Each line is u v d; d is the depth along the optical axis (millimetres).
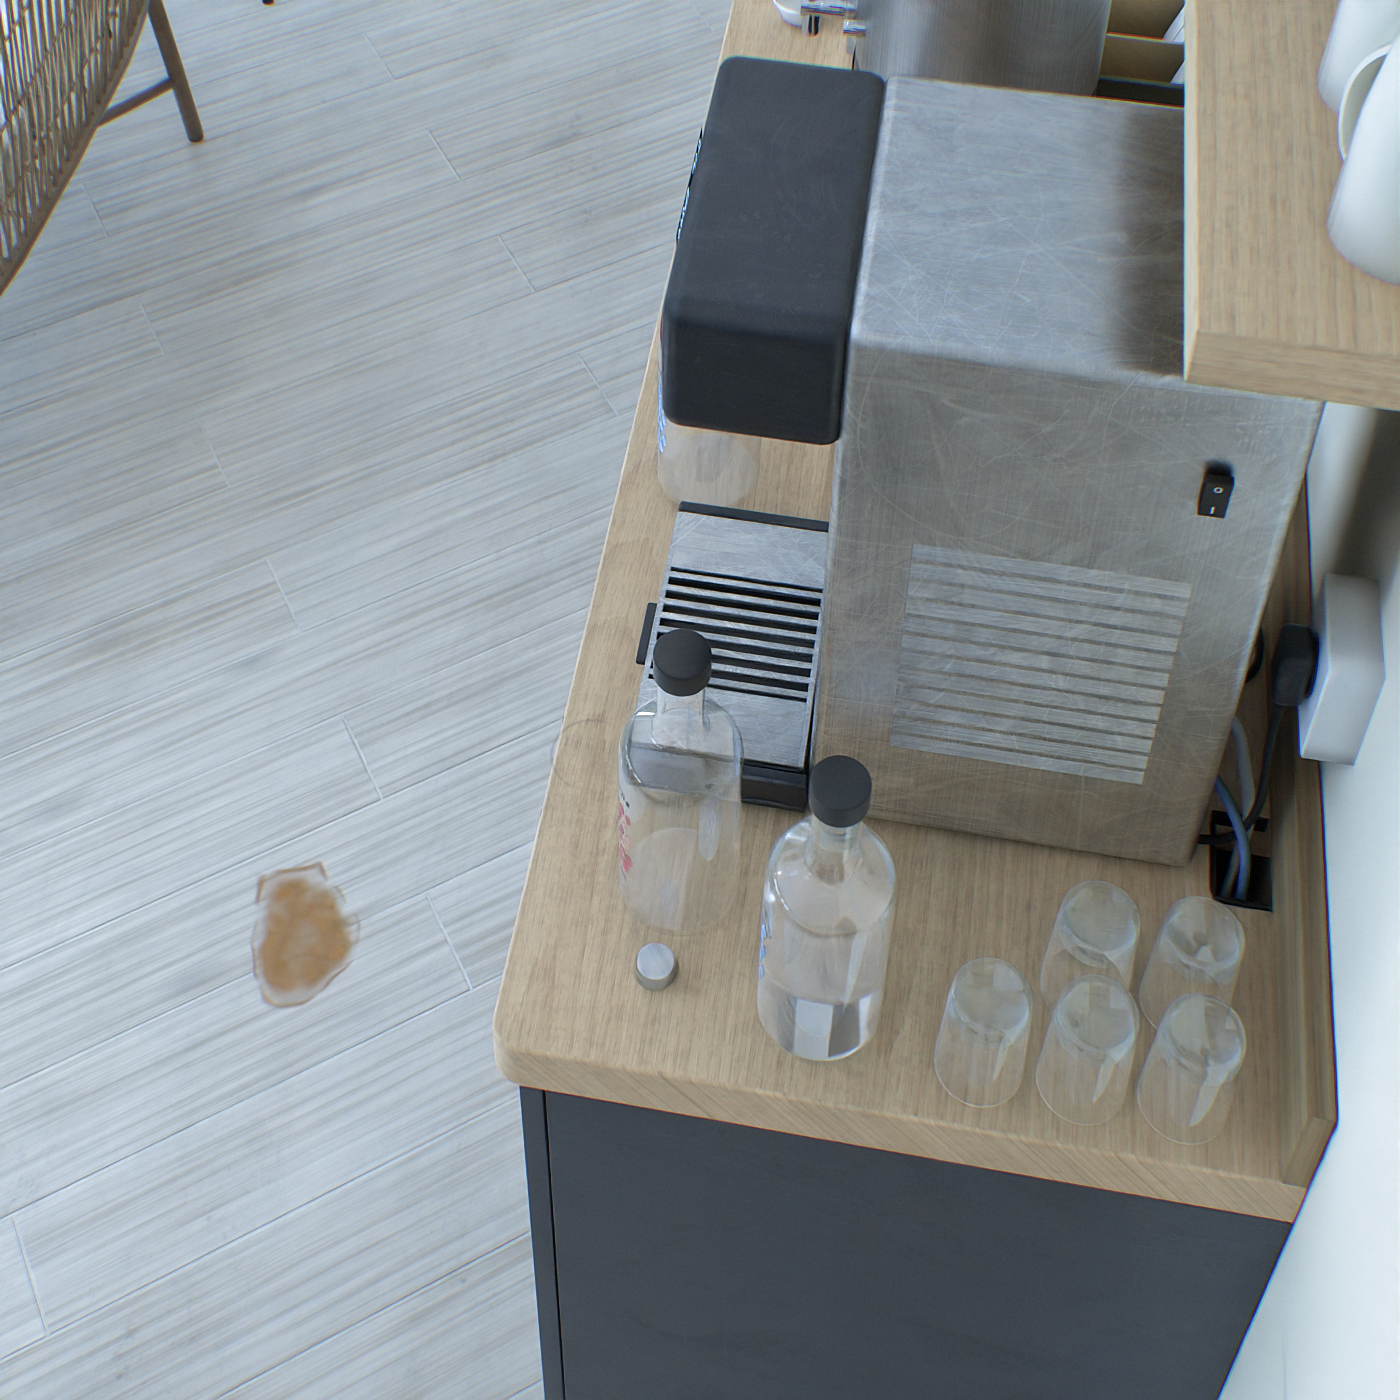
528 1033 1482
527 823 2733
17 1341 2297
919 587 1401
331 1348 2295
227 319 3339
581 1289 1708
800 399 1309
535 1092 1512
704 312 1281
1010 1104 1450
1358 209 1038
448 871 2686
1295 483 1285
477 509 3084
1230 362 1031
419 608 2963
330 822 2733
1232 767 1633
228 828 2725
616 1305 1716
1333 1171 1353
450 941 2621
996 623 1409
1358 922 1363
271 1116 2468
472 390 3241
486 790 2766
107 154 3600
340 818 2737
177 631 2933
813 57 2211
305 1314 2318
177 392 3234
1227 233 1067
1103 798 1515
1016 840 1568
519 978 1510
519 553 3030
